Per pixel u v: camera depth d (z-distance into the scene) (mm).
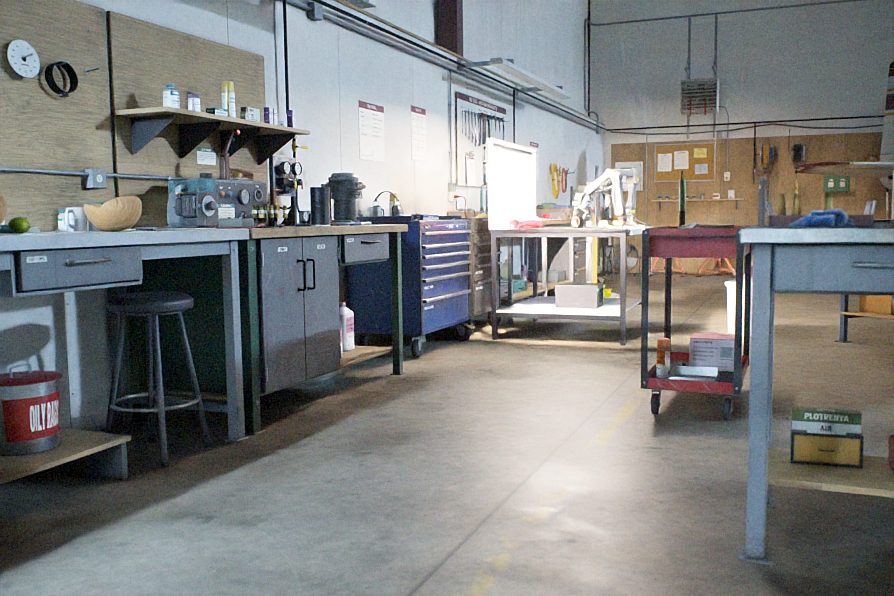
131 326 3926
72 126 3597
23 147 3370
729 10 12828
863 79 12199
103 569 2285
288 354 3914
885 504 2717
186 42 4256
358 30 5893
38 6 3418
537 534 2503
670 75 13243
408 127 6771
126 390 3861
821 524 2551
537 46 11008
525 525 2577
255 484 3008
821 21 12346
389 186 6480
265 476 3101
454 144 7694
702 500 2781
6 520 2669
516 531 2529
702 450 3372
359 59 5985
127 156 3900
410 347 6158
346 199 4921
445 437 3622
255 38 4830
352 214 4933
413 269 5609
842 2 12156
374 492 2905
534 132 10035
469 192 8076
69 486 3007
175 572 2261
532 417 3964
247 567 2289
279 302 3835
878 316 5868
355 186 4918
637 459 3259
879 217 12227
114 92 3814
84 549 2426
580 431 3695
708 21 12957
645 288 3896
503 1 9690
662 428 3729
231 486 2989
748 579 2173
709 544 2409
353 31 5894
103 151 3763
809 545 2390
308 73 5364
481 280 6819
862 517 2604
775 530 2508
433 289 5804
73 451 2887
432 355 5787
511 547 2406
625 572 2227
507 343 6295
